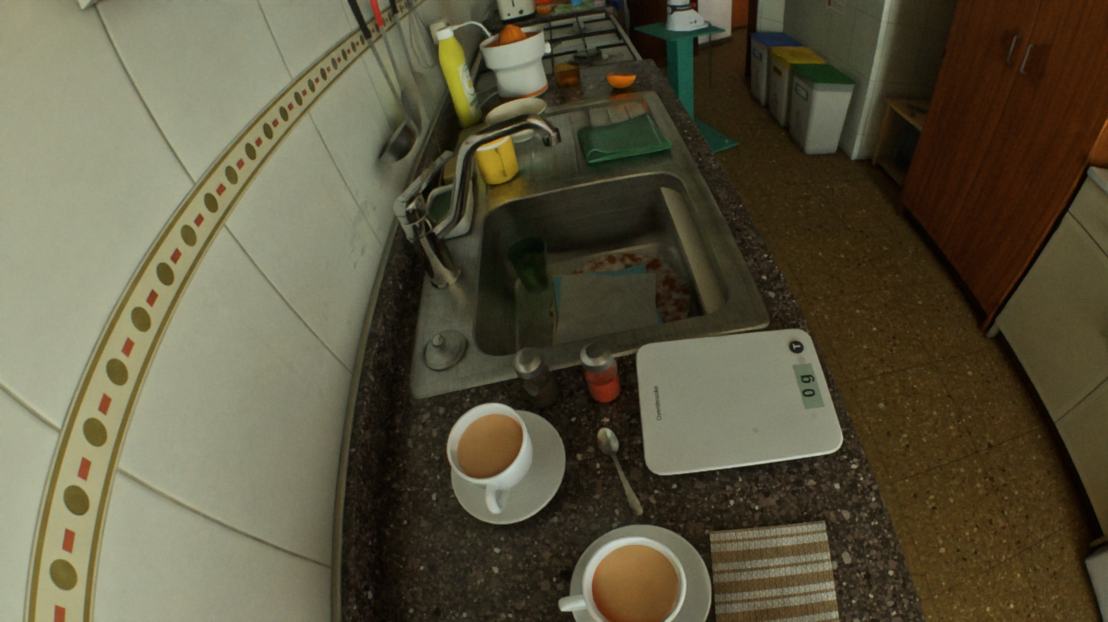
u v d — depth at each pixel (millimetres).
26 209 73
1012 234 1322
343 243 515
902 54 1766
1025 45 918
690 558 425
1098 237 950
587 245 887
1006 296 1463
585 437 516
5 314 67
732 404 508
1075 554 1132
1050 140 1000
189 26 180
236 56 259
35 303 91
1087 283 1043
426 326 618
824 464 482
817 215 2065
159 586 166
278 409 354
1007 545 1198
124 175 157
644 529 441
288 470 353
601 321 799
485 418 460
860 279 1830
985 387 1519
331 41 444
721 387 520
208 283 267
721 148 2398
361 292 558
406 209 524
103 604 114
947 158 1546
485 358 580
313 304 438
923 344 1639
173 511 200
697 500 471
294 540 335
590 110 963
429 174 536
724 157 2365
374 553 433
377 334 548
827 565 420
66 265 115
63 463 109
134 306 182
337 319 489
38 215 84
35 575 69
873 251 1923
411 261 689
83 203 122
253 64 290
